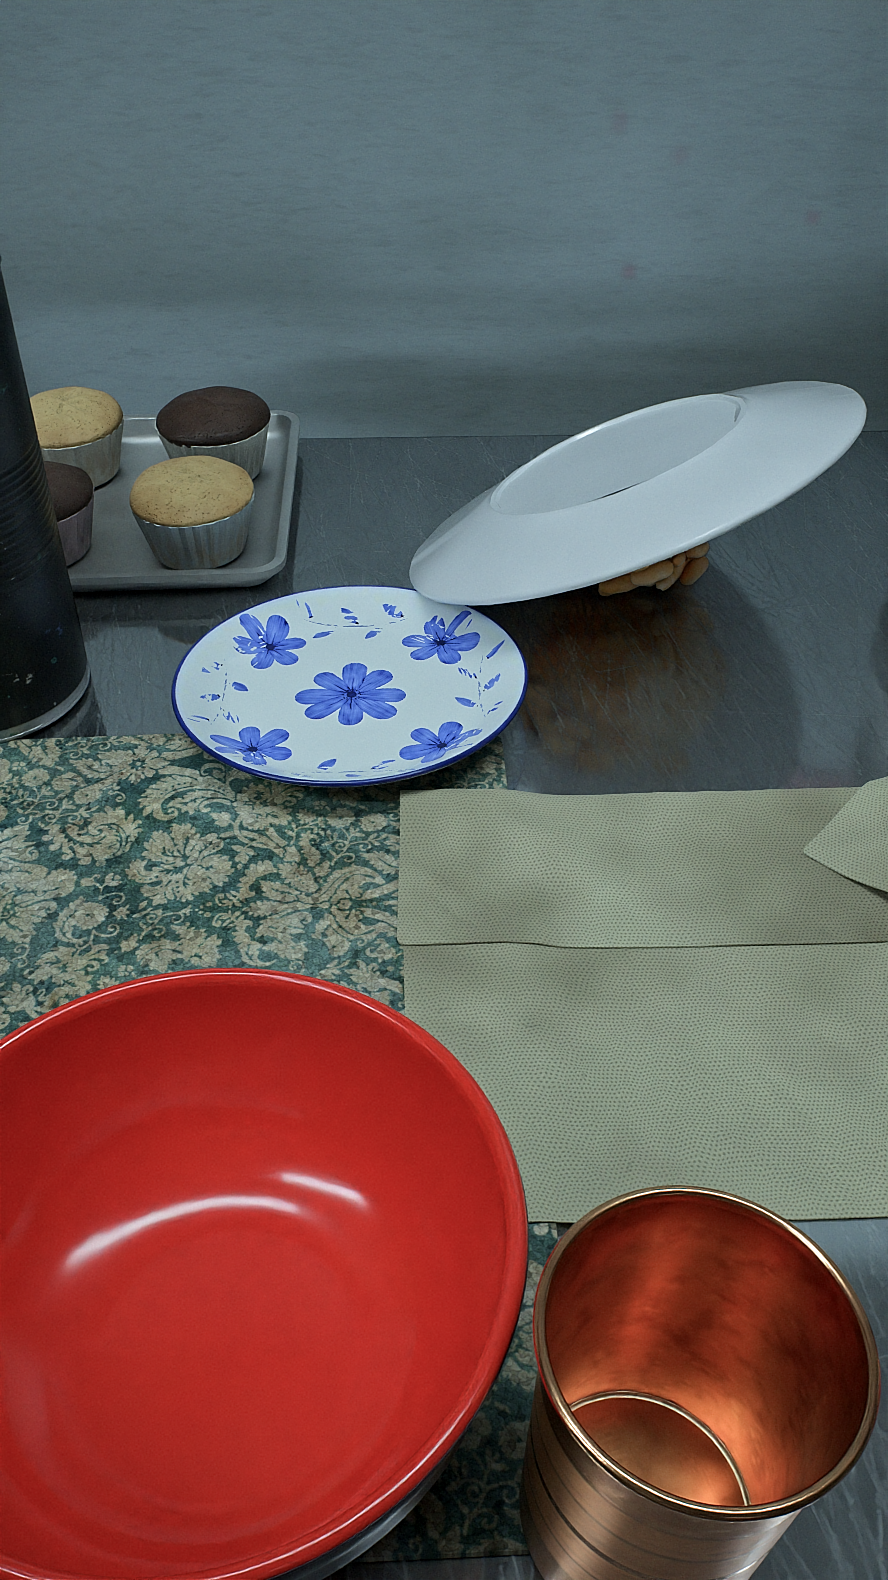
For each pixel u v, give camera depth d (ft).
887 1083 1.609
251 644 2.233
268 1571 0.985
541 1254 1.448
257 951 1.769
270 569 2.362
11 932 1.802
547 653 2.255
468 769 2.025
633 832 1.919
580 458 2.349
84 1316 1.378
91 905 1.836
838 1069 1.626
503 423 3.138
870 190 2.788
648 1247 1.176
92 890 1.856
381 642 2.245
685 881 1.854
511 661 2.139
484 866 1.864
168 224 2.848
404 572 2.442
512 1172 1.220
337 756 2.007
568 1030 1.670
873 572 2.412
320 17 2.589
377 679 2.161
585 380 3.066
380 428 3.149
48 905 1.837
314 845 1.912
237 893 1.847
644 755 2.060
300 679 2.166
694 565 2.345
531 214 2.826
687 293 2.933
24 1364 1.330
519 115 2.700
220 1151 1.483
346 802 1.977
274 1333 1.362
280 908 1.825
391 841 1.915
